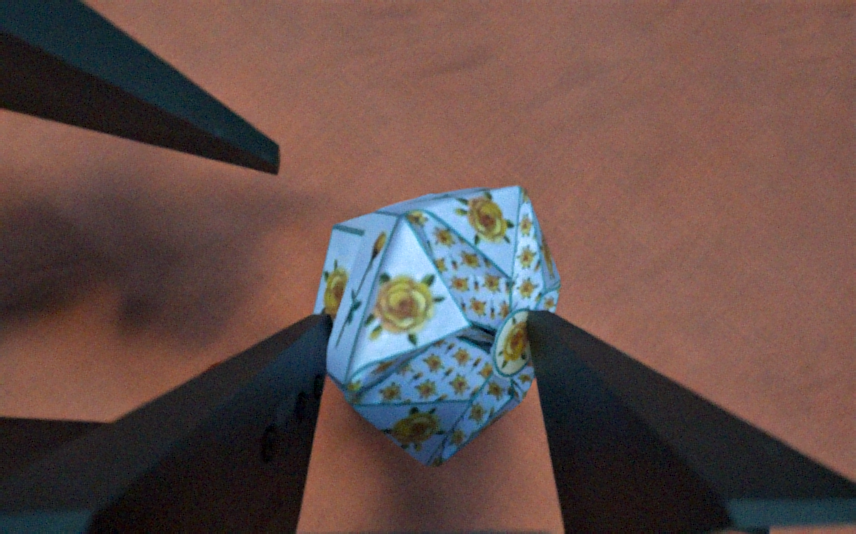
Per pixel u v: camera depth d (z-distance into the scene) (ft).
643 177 0.916
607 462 0.247
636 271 0.886
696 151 0.933
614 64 0.949
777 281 0.904
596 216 0.897
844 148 0.959
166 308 0.813
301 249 0.846
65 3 0.231
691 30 0.974
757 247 0.912
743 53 0.975
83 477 0.165
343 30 0.917
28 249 0.811
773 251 0.913
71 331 0.796
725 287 0.894
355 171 0.875
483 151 0.900
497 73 0.927
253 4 0.911
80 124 0.335
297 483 0.344
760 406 0.864
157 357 0.800
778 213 0.926
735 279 0.898
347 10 0.924
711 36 0.976
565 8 0.960
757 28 0.987
